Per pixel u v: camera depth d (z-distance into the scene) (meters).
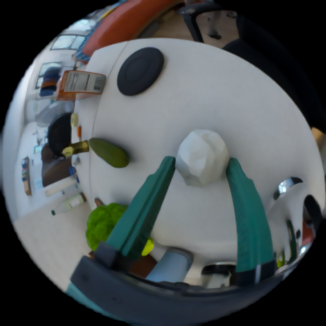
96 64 0.170
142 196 0.064
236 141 0.099
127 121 0.162
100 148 0.164
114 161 0.145
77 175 0.446
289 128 0.057
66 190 1.561
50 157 0.667
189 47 0.080
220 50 0.065
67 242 0.262
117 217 0.167
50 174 0.403
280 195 0.071
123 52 0.123
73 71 0.087
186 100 0.112
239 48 0.146
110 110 0.176
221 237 0.139
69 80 0.093
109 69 0.151
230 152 0.105
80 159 0.342
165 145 0.142
